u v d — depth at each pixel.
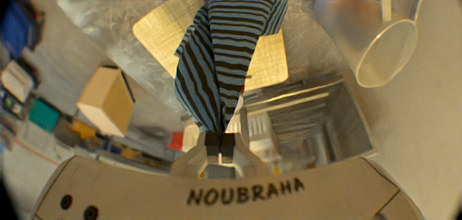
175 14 0.207
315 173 0.058
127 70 0.301
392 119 0.302
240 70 0.125
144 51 0.264
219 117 0.103
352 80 0.559
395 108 0.282
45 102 1.600
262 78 0.358
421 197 0.112
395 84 0.267
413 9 0.092
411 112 0.207
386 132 0.339
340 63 0.314
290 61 0.314
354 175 0.052
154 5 0.187
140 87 1.597
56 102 1.665
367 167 0.055
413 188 0.157
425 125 0.151
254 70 0.334
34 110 1.118
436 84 0.108
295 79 0.367
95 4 0.145
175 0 0.186
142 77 0.328
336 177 0.053
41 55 0.704
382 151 0.363
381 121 0.370
